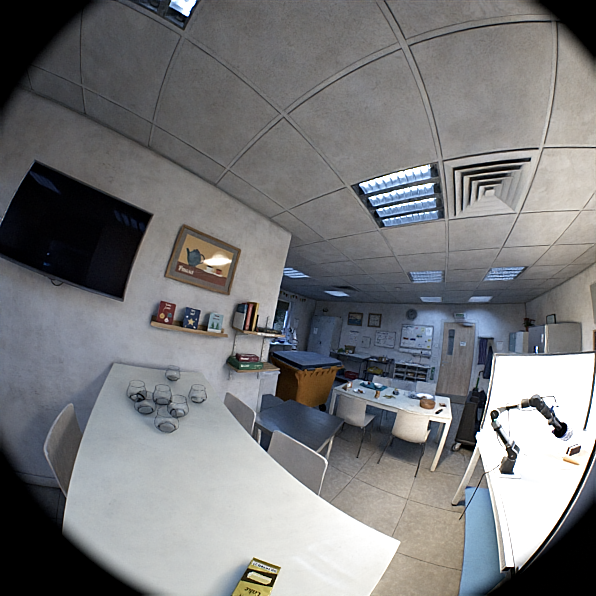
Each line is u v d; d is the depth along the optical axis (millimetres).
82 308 503
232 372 1261
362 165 881
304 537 153
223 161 946
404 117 541
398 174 924
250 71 414
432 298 3649
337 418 1298
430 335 3912
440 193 916
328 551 117
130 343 722
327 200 1256
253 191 1249
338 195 1181
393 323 4666
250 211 1474
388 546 113
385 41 258
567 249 714
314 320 5852
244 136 762
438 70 294
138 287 796
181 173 974
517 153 420
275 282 1686
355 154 817
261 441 1436
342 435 2002
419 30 182
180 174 969
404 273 2437
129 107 415
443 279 2359
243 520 173
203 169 1011
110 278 603
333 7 170
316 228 1690
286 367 2493
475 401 1602
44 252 281
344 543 137
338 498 879
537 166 405
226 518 165
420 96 425
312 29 254
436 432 1894
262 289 1567
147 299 839
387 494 883
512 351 2322
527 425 546
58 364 323
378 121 598
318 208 1373
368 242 1775
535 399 379
